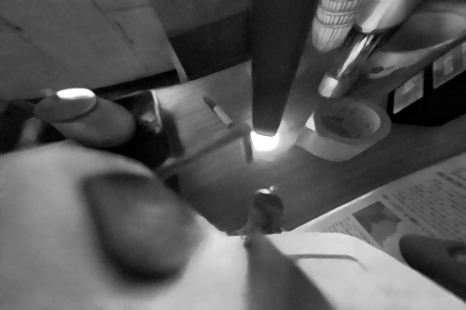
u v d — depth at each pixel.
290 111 0.290
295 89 0.319
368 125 0.213
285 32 0.106
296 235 0.119
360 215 0.189
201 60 0.663
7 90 1.379
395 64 0.258
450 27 0.262
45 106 0.216
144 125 0.305
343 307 0.057
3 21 1.127
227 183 0.230
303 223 0.192
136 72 1.482
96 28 1.208
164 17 0.521
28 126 0.304
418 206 0.190
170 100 0.346
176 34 0.561
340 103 0.223
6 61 1.255
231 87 0.348
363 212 0.190
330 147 0.203
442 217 0.184
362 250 0.094
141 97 0.340
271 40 0.112
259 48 0.120
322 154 0.225
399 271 0.076
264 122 0.202
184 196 0.217
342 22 0.300
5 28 1.147
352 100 0.218
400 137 0.238
